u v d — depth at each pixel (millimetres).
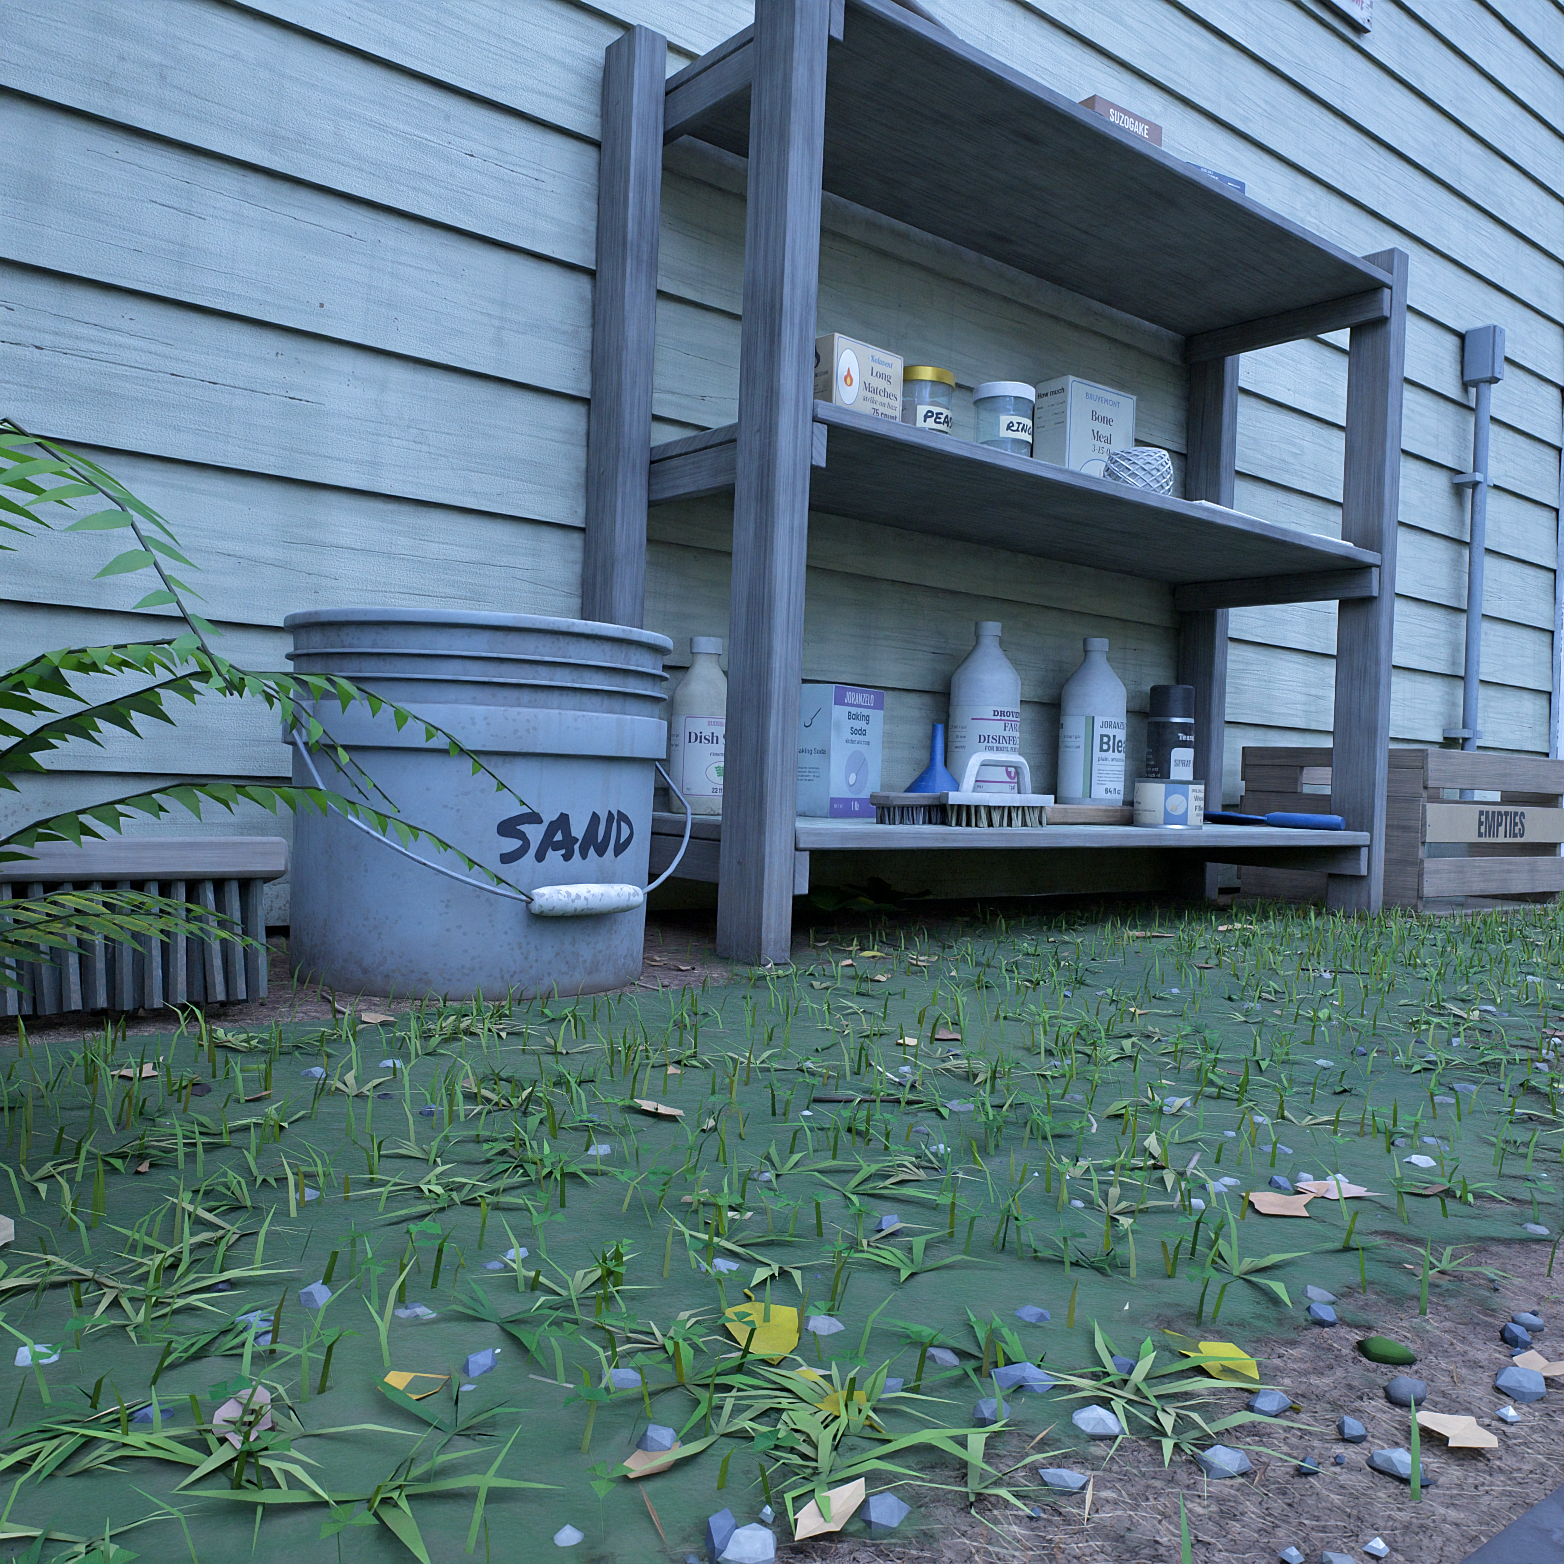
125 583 1133
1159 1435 348
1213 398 2048
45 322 1095
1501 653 2824
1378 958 1358
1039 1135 616
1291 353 2282
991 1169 579
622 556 1364
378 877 944
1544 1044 934
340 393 1250
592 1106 658
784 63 1173
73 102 1098
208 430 1172
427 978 940
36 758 1093
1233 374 2046
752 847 1172
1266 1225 519
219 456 1177
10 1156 541
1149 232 1682
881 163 1523
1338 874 1870
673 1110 648
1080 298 1919
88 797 1125
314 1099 628
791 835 1181
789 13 1169
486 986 947
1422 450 2573
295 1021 848
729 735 1203
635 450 1370
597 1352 383
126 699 464
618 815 1008
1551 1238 518
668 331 1480
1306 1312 434
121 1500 298
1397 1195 539
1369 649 1846
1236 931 1453
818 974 1120
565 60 1388
